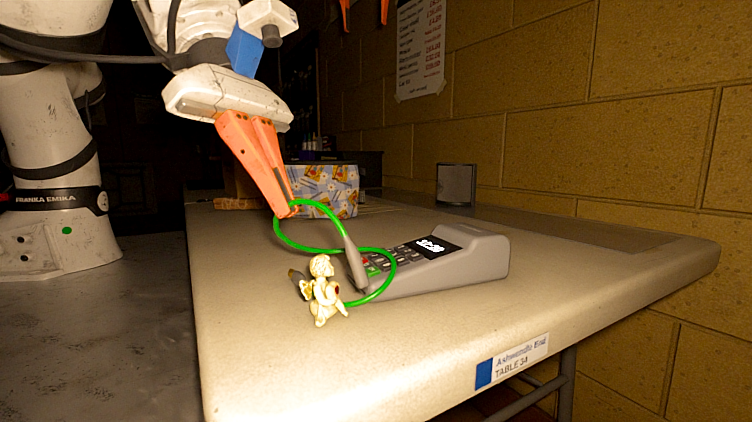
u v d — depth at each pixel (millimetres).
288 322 275
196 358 321
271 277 375
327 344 244
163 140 4831
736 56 560
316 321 266
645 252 473
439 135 1211
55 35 285
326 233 581
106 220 610
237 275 381
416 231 598
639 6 668
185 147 4986
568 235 564
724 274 597
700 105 603
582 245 508
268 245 505
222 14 286
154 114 4728
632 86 690
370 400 197
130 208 4619
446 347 240
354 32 1689
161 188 4909
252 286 349
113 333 365
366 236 561
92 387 281
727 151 579
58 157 532
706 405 634
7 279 510
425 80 1245
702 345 631
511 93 938
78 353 328
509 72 938
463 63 1082
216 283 357
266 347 240
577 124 791
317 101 2164
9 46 279
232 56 287
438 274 329
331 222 674
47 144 521
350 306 295
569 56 793
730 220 583
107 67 4392
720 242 597
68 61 309
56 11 269
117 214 4542
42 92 488
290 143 2731
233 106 286
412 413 216
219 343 245
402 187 1445
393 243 518
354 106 1761
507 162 970
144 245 713
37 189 525
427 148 1276
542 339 284
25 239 516
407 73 1336
